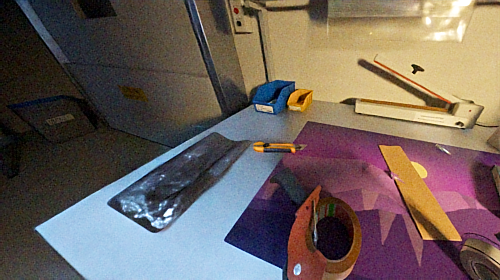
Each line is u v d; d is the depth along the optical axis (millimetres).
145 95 1159
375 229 264
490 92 628
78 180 1096
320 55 772
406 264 221
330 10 667
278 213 285
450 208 301
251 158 419
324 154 441
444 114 597
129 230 248
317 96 888
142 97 1187
